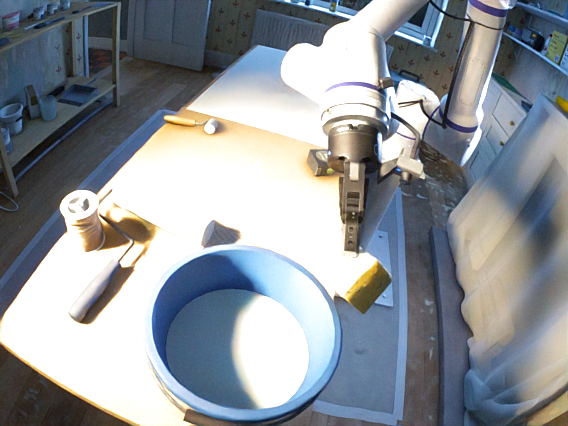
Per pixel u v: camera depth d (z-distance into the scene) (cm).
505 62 248.3
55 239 148.8
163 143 93.1
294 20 278.4
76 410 95.7
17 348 44.0
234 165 90.9
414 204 221.9
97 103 249.5
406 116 115.1
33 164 182.0
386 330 145.9
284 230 76.8
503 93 202.1
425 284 170.7
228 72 138.5
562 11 152.4
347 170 39.0
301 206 83.6
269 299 49.0
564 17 131.0
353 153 42.4
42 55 198.2
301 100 129.0
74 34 216.5
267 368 41.0
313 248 74.3
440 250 184.9
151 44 315.3
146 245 66.8
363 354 135.5
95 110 234.9
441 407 115.8
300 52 63.5
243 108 115.6
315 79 61.2
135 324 53.9
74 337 49.1
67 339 48.4
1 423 79.6
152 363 31.9
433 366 134.1
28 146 165.8
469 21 70.1
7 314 47.7
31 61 189.3
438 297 161.6
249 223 76.5
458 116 95.8
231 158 93.0
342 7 283.2
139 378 47.1
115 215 70.8
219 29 308.7
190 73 315.0
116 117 237.5
